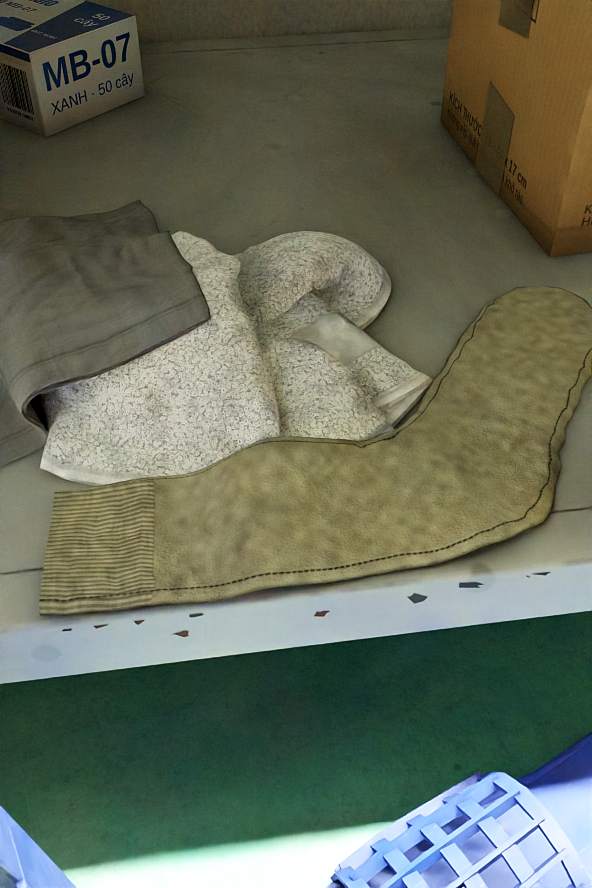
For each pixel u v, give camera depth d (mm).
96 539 394
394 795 542
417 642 623
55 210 628
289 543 380
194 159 687
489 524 392
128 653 390
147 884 504
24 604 377
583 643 622
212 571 379
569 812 516
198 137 716
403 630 409
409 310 537
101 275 495
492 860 454
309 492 399
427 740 569
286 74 814
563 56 528
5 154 694
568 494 424
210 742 568
